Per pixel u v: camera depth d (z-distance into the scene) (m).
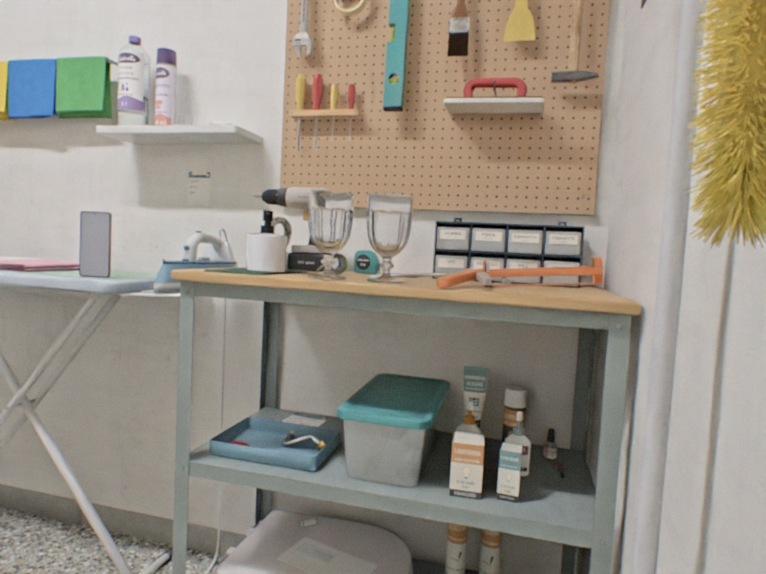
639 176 0.995
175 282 1.257
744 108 0.361
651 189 0.896
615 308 0.880
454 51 1.307
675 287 0.536
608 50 1.283
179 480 1.135
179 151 1.597
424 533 1.456
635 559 0.563
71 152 1.697
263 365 1.510
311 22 1.449
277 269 1.121
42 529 1.708
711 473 0.556
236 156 1.549
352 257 1.473
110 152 1.660
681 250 0.535
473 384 1.294
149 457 1.675
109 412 1.706
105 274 1.265
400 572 1.212
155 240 1.633
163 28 1.592
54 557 1.564
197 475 1.127
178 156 1.599
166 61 1.489
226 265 1.418
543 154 1.311
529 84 1.312
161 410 1.655
